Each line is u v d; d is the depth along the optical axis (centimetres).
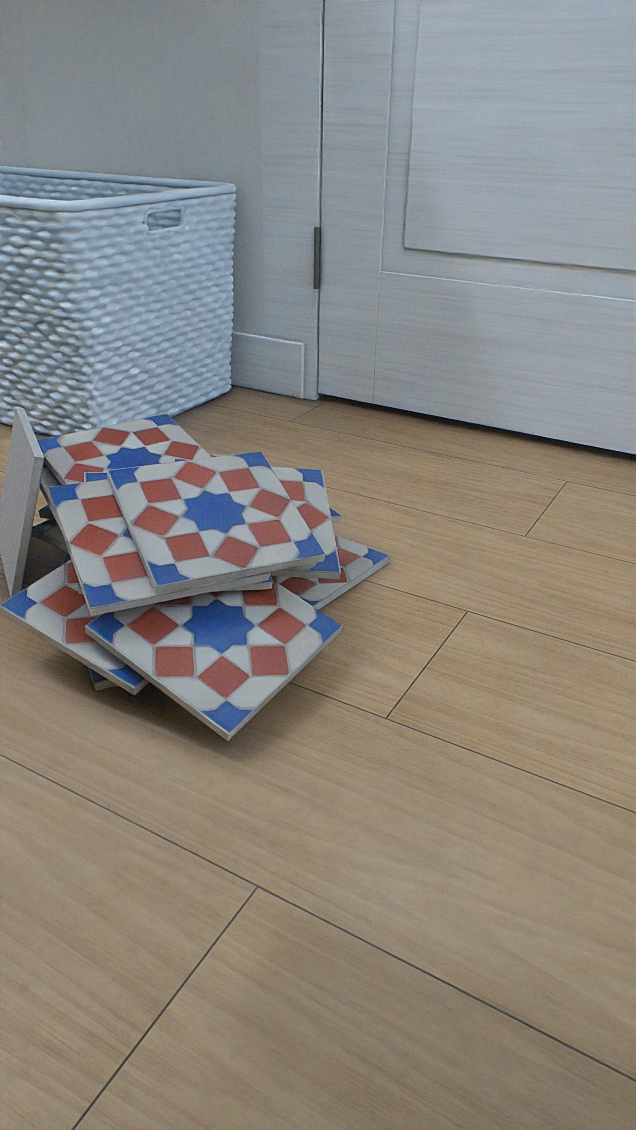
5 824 55.6
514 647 75.0
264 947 47.8
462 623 78.4
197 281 122.3
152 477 73.2
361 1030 43.6
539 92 101.5
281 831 55.5
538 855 54.1
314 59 113.0
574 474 111.2
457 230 113.8
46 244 101.7
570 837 55.5
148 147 132.3
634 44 94.6
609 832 56.0
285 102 117.7
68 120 137.8
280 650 66.3
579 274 108.7
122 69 128.5
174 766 60.7
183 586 65.1
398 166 114.4
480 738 64.1
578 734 64.7
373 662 72.6
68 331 106.9
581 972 46.8
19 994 45.0
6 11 134.6
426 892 51.4
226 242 125.6
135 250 109.1
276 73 116.5
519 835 55.6
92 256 102.4
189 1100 40.4
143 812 56.7
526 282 112.5
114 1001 44.8
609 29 95.2
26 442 79.1
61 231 99.8
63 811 56.7
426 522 97.4
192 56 121.8
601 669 72.3
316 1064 42.1
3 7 134.6
